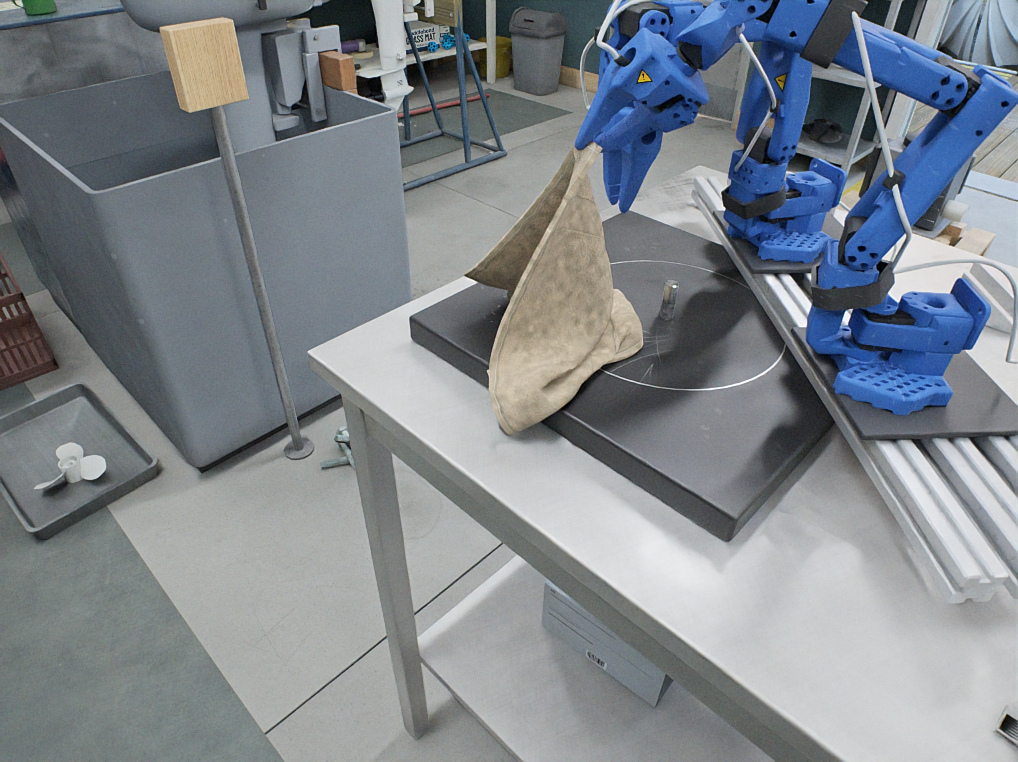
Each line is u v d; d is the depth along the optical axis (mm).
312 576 1481
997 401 536
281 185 1468
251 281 1469
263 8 1504
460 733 1218
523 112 4133
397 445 691
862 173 3417
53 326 2246
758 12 421
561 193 590
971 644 439
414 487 1693
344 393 669
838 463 573
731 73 3866
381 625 1389
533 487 549
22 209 1927
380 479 791
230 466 1743
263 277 1539
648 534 512
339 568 1499
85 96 1785
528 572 1202
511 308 572
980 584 416
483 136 3774
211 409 1595
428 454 593
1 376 1965
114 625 1376
